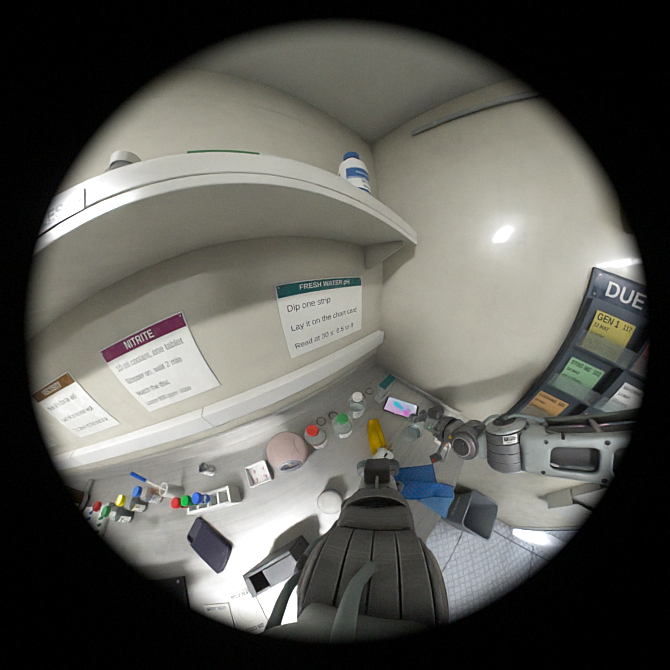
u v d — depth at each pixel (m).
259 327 0.252
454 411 0.298
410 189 0.211
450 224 0.189
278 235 0.198
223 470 0.144
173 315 0.111
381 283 0.483
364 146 0.159
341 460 0.250
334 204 0.114
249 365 0.258
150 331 0.076
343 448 0.287
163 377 0.101
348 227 0.200
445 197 0.151
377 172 0.241
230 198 0.053
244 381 0.257
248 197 0.063
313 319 0.336
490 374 0.199
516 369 0.121
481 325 0.217
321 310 0.343
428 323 0.377
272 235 0.189
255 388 0.277
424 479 0.142
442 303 0.313
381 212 0.150
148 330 0.072
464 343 0.275
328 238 0.271
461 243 0.192
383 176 0.239
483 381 0.221
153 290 0.069
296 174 0.062
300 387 0.342
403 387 0.493
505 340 0.154
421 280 0.349
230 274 0.175
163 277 0.079
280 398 0.307
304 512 0.101
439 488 0.099
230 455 0.200
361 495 0.051
